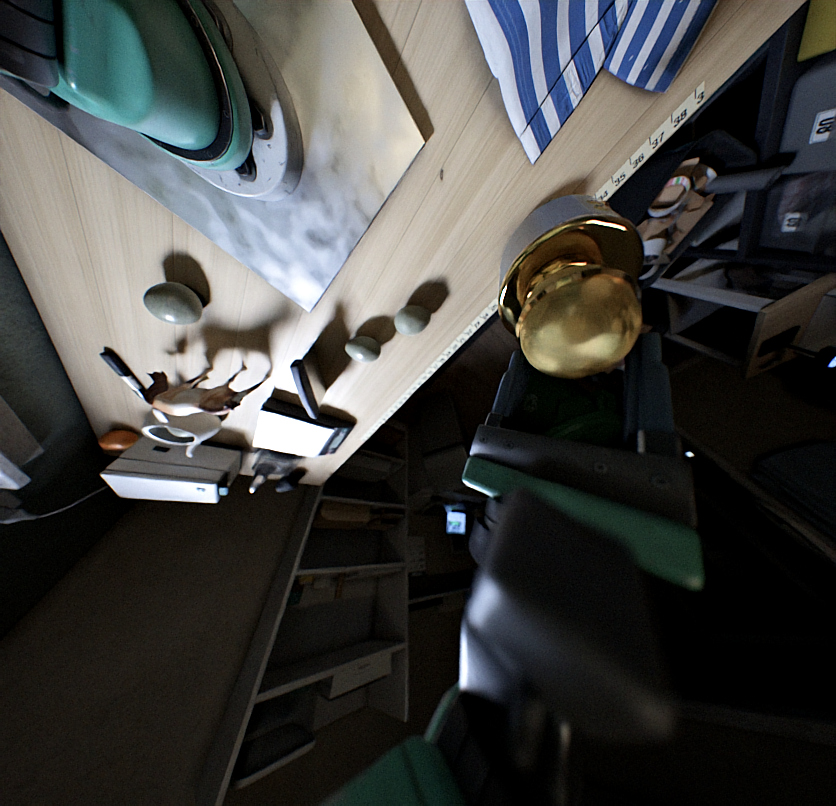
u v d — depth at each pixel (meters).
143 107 0.121
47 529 0.556
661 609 2.261
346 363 0.465
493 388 1.829
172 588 0.842
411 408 1.896
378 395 0.553
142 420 0.517
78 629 0.683
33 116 0.204
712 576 3.793
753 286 0.950
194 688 0.750
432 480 1.333
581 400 1.201
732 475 1.403
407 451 1.801
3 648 0.603
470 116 0.236
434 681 1.230
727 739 1.075
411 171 0.262
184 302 0.304
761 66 0.640
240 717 0.621
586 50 0.209
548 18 0.180
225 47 0.147
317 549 1.226
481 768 0.053
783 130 0.524
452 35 0.199
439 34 0.198
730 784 1.027
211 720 0.736
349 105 0.214
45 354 0.362
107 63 0.107
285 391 0.504
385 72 0.203
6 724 0.556
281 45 0.187
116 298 0.323
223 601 0.905
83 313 0.332
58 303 0.319
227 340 0.393
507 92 0.212
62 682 0.625
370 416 0.615
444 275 0.355
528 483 0.079
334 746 0.870
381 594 1.240
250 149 0.201
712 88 0.242
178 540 0.924
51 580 0.673
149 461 0.508
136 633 0.741
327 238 0.291
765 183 0.538
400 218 0.294
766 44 0.595
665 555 0.051
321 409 0.567
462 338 0.453
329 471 0.847
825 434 1.224
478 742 0.056
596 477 0.068
